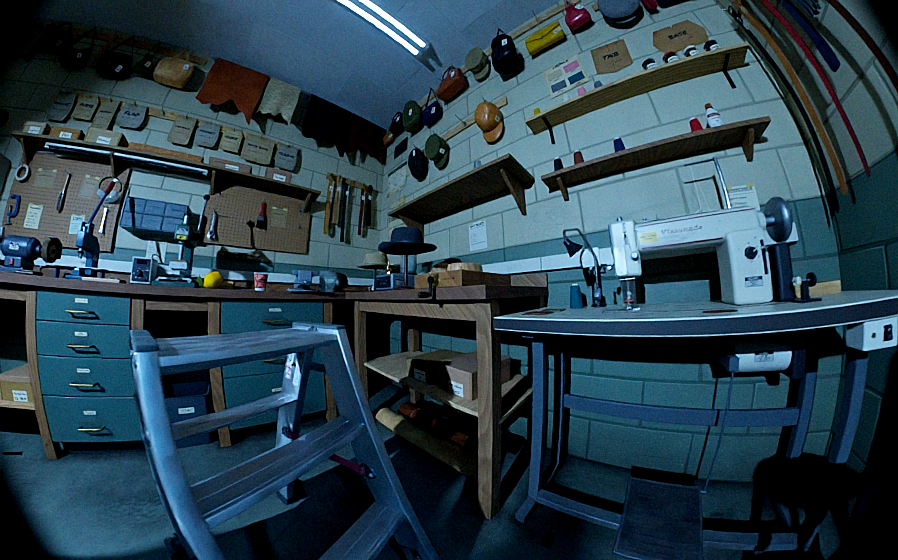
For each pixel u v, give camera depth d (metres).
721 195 0.593
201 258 1.167
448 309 0.821
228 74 1.156
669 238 0.511
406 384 1.013
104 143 0.540
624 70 0.832
